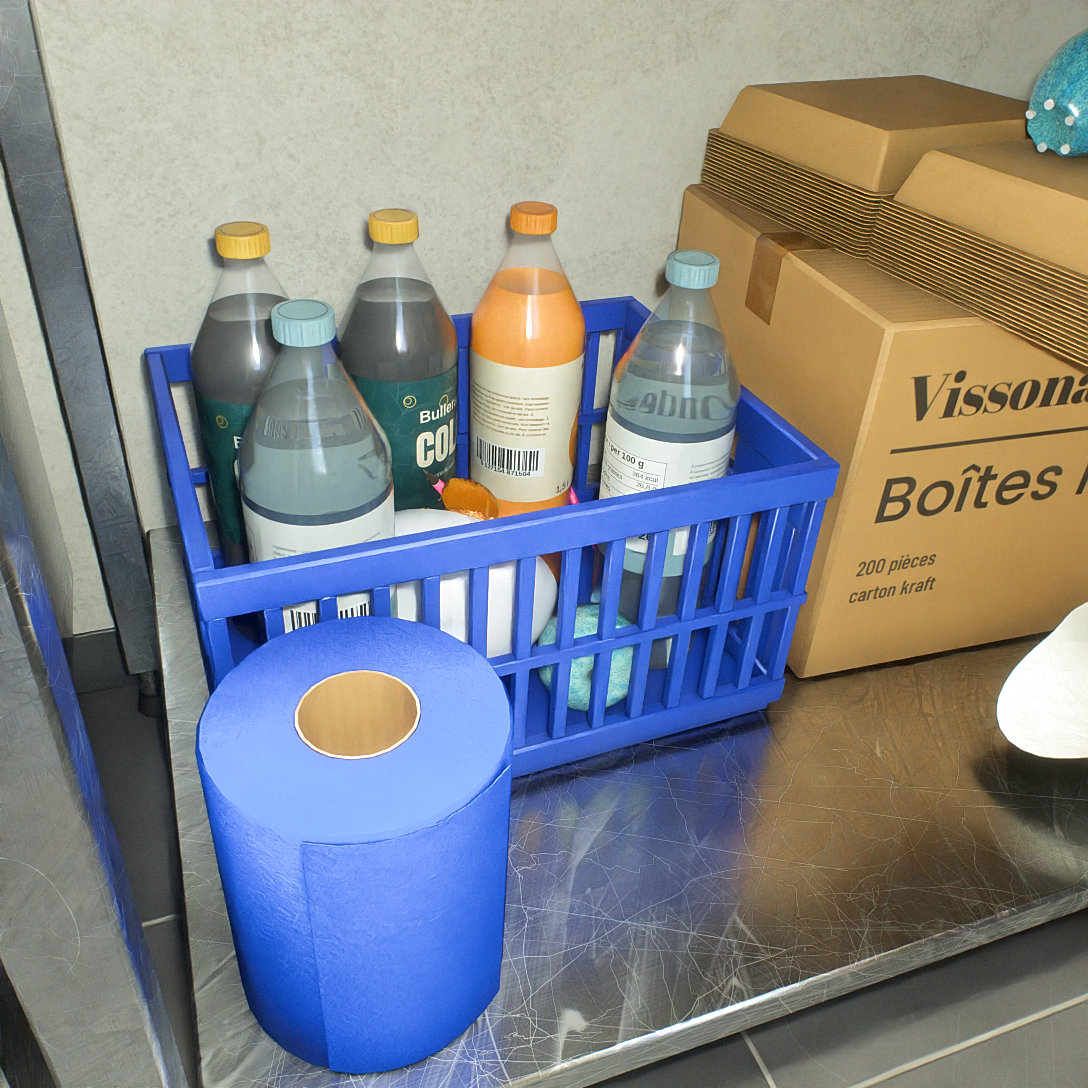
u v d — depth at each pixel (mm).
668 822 678
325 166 830
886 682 805
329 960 471
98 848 336
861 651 802
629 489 693
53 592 806
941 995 802
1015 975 820
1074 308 594
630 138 909
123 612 924
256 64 771
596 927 610
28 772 305
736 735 748
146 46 739
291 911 456
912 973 816
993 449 719
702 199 848
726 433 674
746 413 717
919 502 727
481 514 744
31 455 813
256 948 493
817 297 703
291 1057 536
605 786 701
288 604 539
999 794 714
